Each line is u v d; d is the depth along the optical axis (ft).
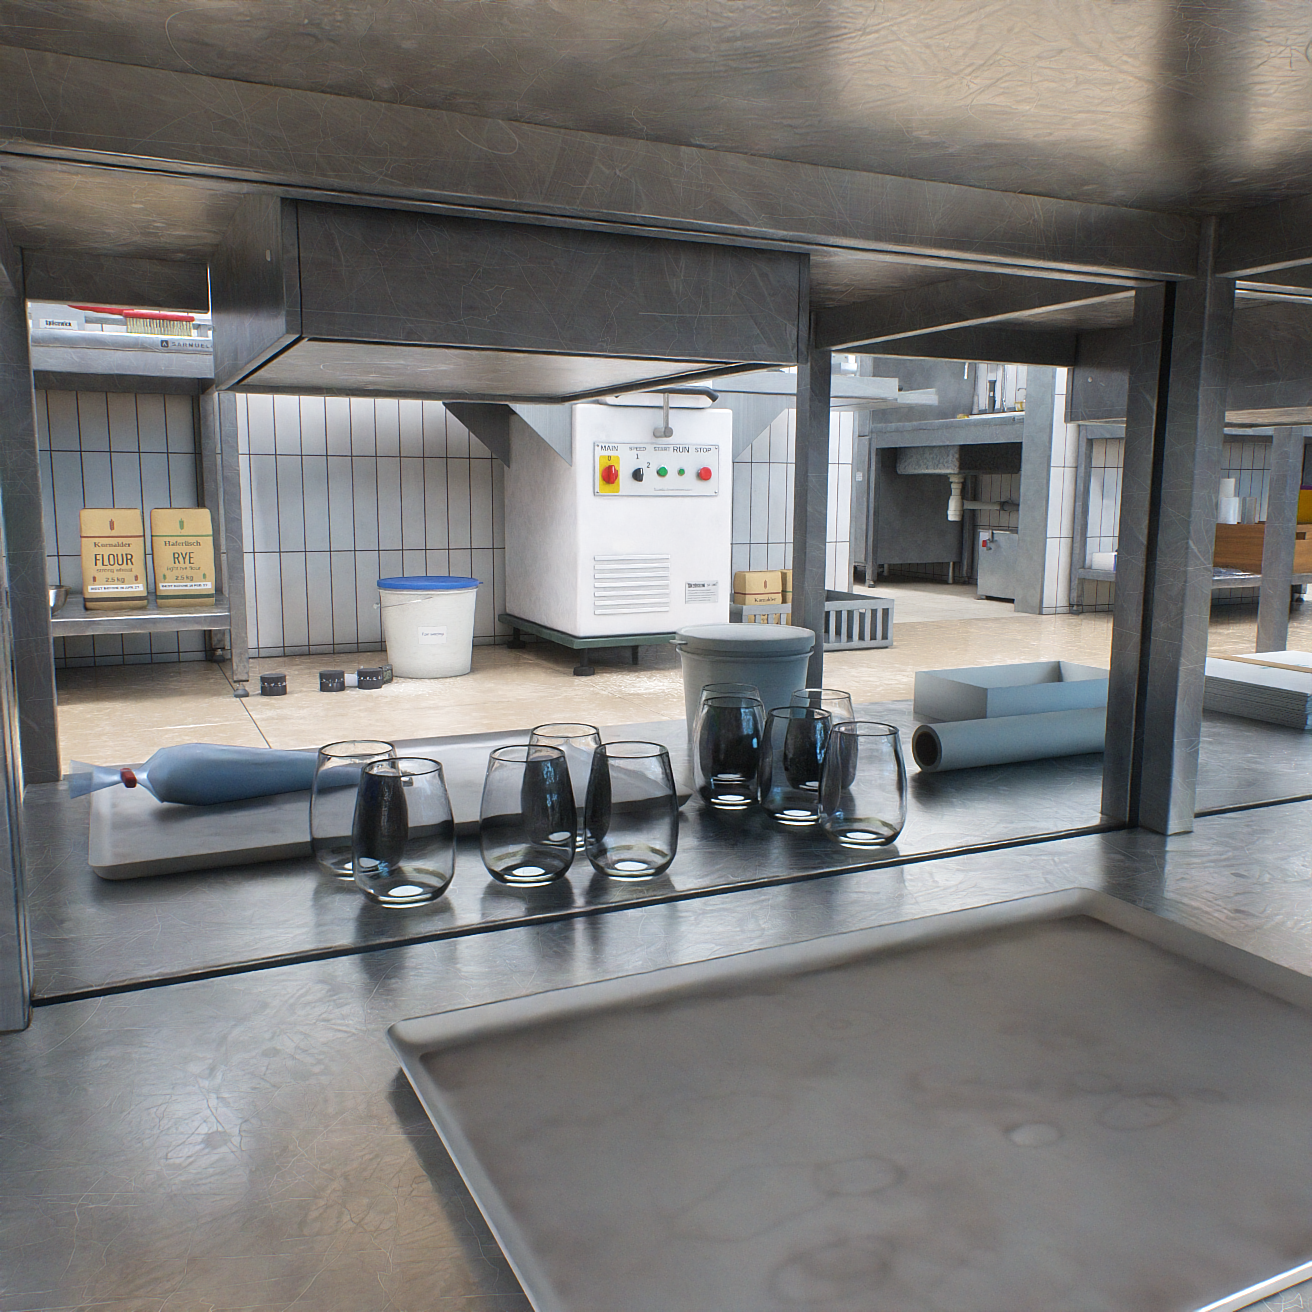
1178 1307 1.664
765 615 12.681
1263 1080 2.297
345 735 8.432
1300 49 2.267
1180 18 2.116
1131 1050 2.412
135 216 3.755
